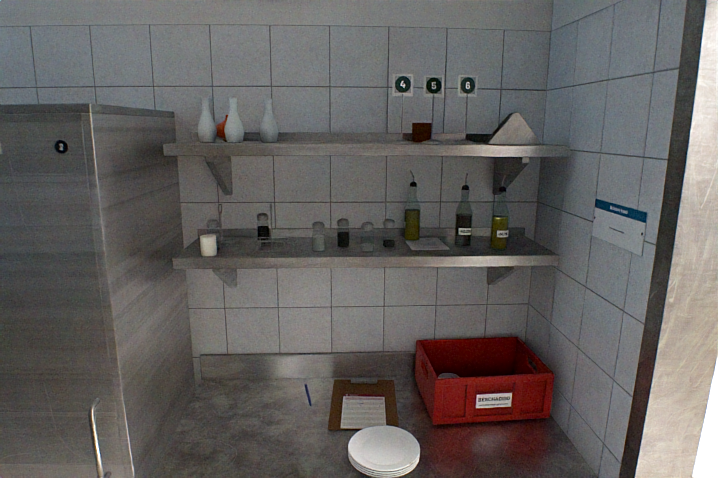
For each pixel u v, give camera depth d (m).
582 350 1.461
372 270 1.807
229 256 1.476
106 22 1.568
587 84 1.419
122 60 1.596
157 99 1.631
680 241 1.047
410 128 1.699
